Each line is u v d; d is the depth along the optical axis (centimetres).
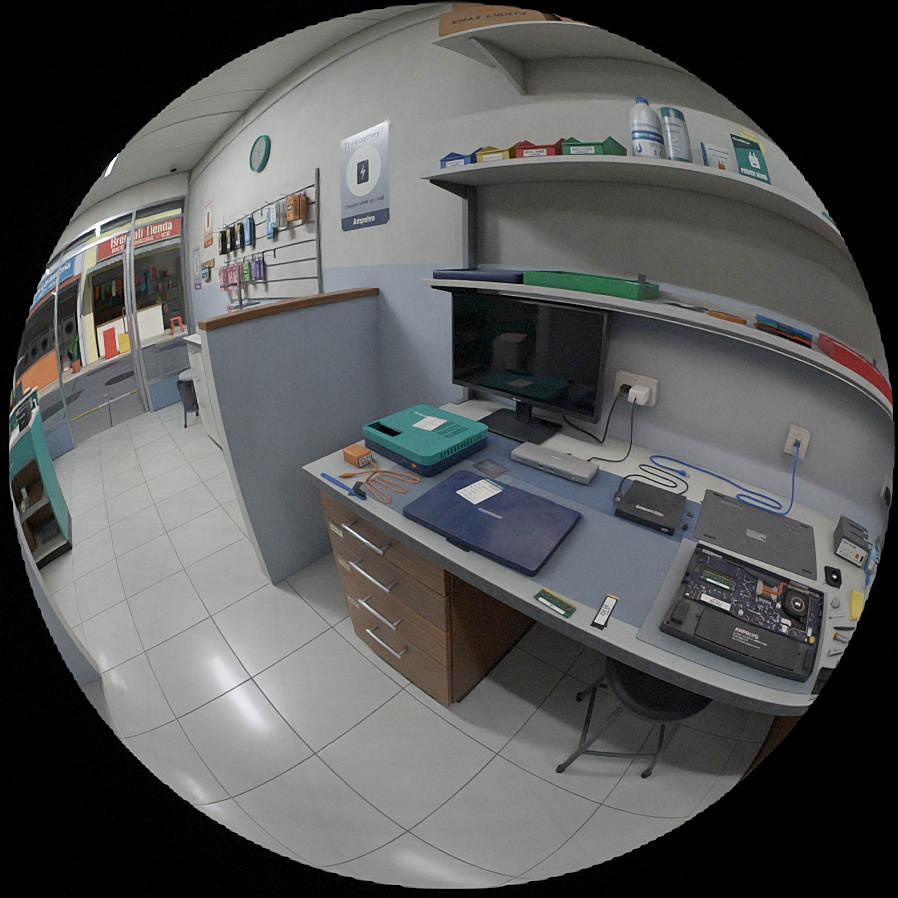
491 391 122.2
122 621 124.4
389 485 93.7
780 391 76.3
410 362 163.5
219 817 51.4
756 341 61.7
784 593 52.3
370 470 99.8
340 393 164.3
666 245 84.4
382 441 103.7
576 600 61.3
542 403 111.6
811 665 34.2
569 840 61.7
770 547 65.8
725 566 62.2
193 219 304.8
